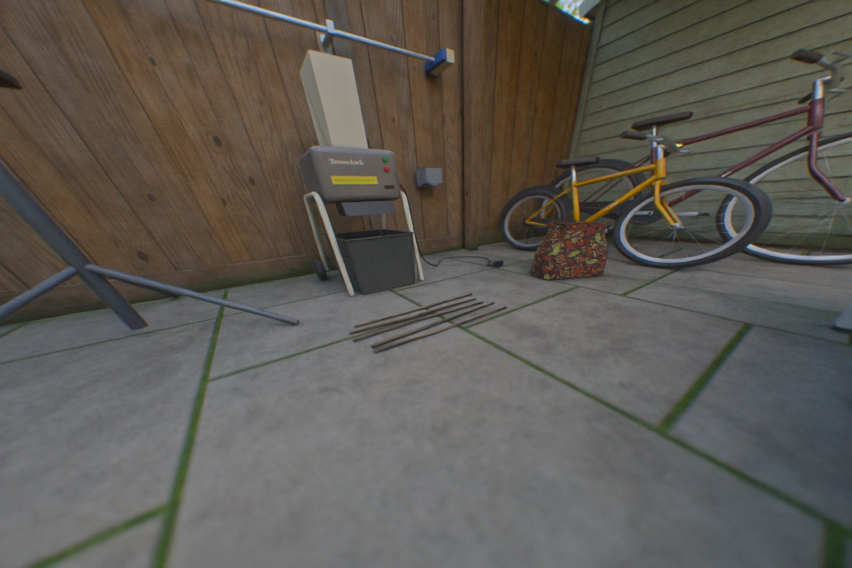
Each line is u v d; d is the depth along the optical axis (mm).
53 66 753
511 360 562
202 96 928
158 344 717
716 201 1573
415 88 1291
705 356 541
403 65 1225
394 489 318
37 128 780
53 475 359
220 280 1199
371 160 876
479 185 1768
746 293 854
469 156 1534
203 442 398
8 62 713
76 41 753
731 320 684
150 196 969
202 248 1114
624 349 581
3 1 677
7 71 717
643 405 425
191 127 946
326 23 938
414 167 1471
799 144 1277
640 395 446
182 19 837
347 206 894
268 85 1010
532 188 1610
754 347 563
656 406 421
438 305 889
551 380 494
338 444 383
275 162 1120
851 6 1060
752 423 382
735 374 485
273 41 962
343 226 1395
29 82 741
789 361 513
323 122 878
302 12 974
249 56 946
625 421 397
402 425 410
